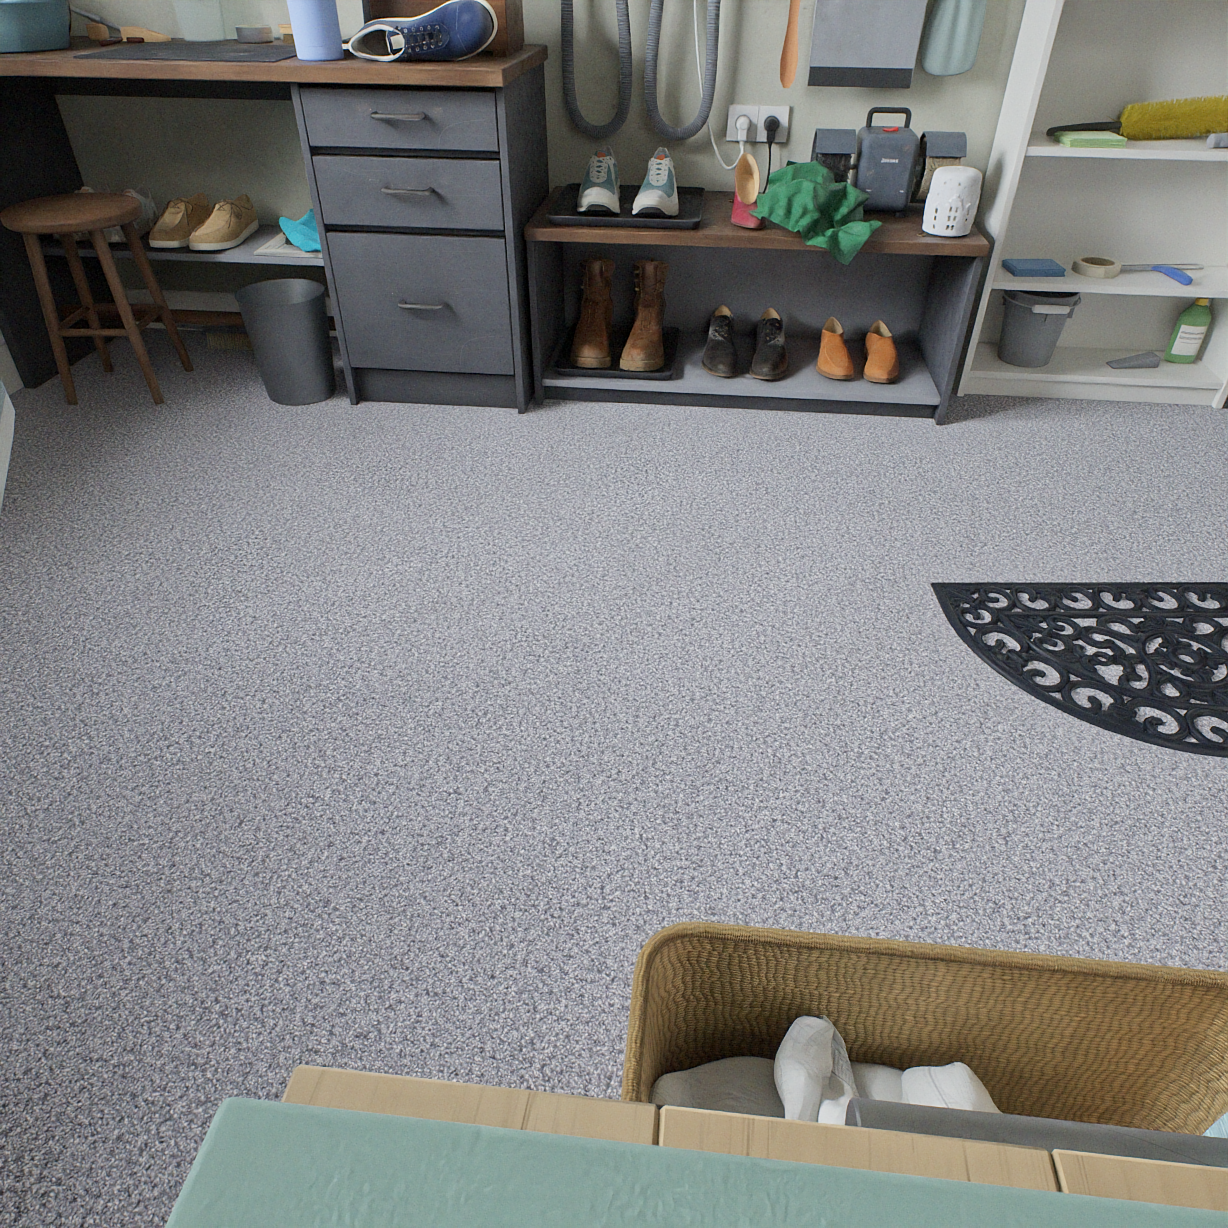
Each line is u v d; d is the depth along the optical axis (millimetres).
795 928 1096
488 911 1112
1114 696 1430
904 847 1196
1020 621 1585
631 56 2145
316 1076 102
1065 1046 851
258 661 1492
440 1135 83
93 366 2505
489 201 1969
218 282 2654
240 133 2397
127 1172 875
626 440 2160
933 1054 879
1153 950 1076
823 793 1270
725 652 1520
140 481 1980
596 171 2124
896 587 1677
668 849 1190
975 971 807
